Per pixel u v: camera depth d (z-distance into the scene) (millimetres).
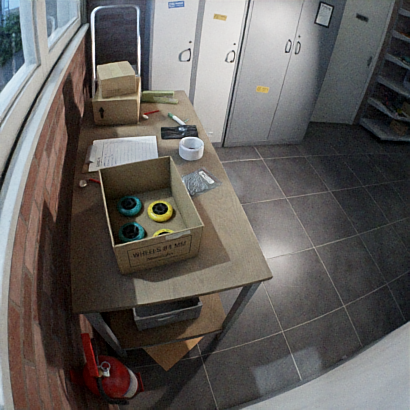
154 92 1414
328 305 1580
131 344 1124
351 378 506
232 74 2003
